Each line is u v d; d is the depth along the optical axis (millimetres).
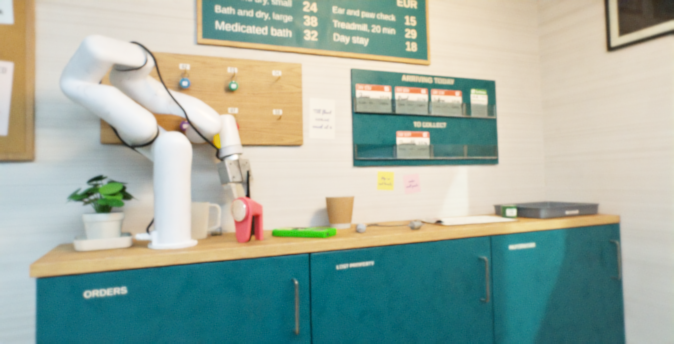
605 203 1808
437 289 1392
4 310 1244
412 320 1351
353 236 1316
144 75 1233
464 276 1436
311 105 1635
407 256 1355
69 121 1328
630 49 1710
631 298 1712
